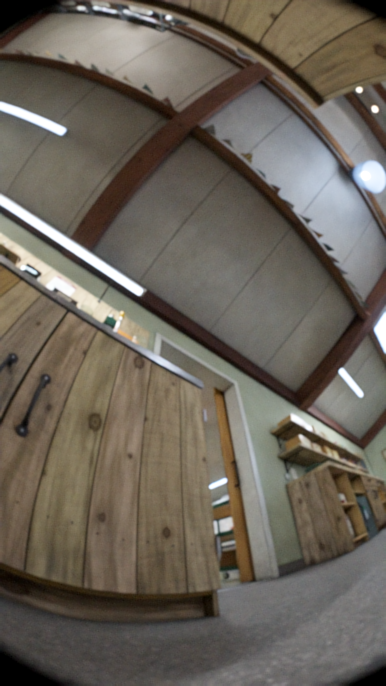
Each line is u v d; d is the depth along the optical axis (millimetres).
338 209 2742
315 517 1529
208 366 2534
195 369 2507
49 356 570
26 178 1695
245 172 2121
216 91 1561
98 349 734
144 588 298
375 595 150
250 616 280
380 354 4121
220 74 1603
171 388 869
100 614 215
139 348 880
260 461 2002
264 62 316
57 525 302
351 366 4068
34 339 562
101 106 1552
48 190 1860
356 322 3504
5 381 421
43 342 582
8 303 550
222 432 2263
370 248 3130
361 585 244
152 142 1741
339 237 2927
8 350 473
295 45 195
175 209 2345
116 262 2427
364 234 3000
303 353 3583
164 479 571
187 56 1372
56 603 181
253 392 2907
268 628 181
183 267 2638
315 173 2456
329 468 1809
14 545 206
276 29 157
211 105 1647
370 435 5375
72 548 285
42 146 1577
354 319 3566
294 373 3702
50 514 310
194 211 2406
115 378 717
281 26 138
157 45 1176
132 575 311
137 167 1829
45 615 129
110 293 2183
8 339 490
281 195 2518
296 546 1411
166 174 2150
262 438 2306
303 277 3051
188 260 2619
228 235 2602
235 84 1535
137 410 684
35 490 323
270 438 2414
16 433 372
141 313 2345
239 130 2053
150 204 2257
